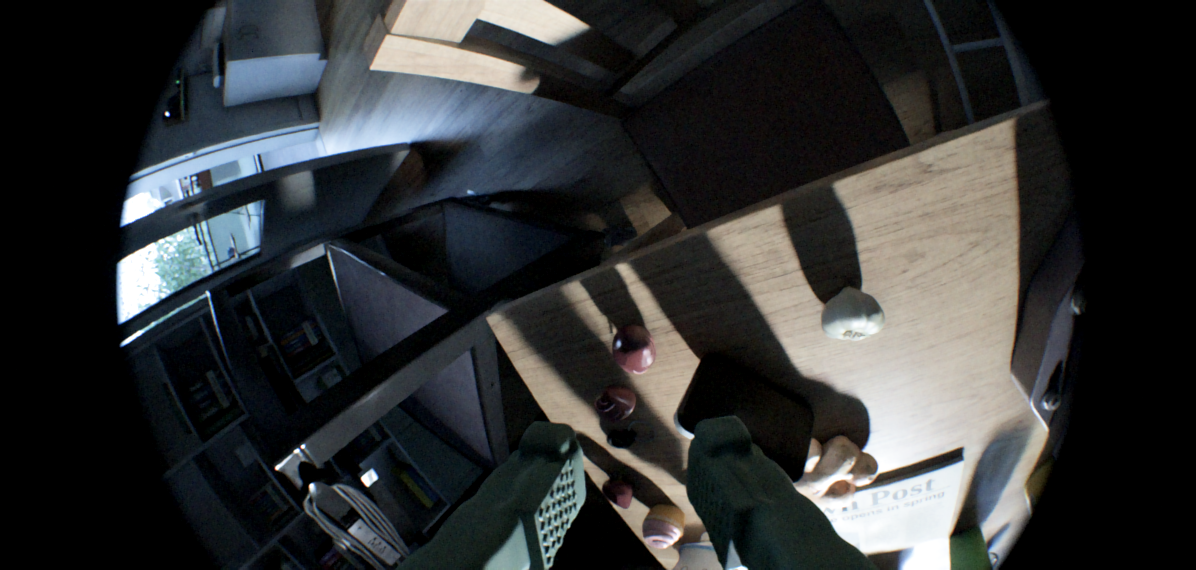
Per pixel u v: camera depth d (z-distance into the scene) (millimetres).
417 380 444
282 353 1297
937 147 147
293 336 1225
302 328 1276
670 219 828
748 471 75
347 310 866
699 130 481
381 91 1343
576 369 375
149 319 617
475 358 587
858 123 368
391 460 1628
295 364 1345
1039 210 109
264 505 814
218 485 700
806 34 347
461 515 62
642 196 1033
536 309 363
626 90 911
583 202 1129
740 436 85
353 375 378
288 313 1382
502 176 1229
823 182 204
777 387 269
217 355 845
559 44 302
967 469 199
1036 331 117
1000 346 158
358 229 825
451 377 683
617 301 313
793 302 242
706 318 281
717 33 422
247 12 854
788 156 438
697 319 285
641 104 525
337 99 1544
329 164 1028
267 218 985
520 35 957
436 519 1466
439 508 1546
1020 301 138
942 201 158
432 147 1330
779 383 273
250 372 323
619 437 382
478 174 1276
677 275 277
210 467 730
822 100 380
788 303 244
